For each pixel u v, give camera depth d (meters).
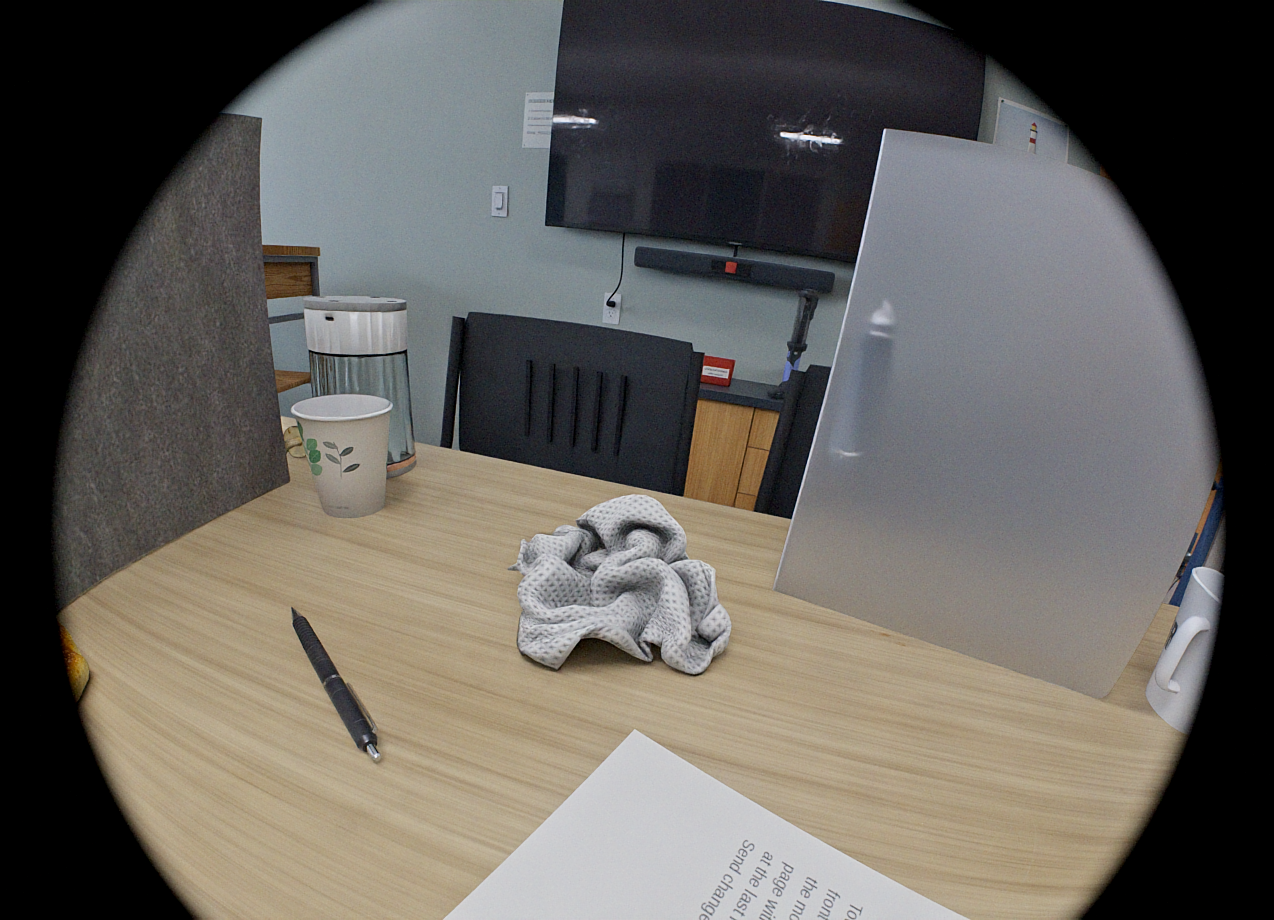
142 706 0.222
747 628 0.354
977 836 0.219
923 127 1.432
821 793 0.238
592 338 0.870
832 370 0.329
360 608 0.322
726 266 1.743
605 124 1.665
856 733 0.275
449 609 0.333
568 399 0.920
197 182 0.301
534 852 0.196
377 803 0.206
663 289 1.921
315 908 0.162
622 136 1.669
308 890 0.167
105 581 0.300
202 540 0.365
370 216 2.079
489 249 2.020
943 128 1.416
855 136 1.498
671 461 0.862
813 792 0.238
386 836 0.193
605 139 1.686
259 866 0.171
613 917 0.177
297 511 0.426
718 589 0.395
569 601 0.337
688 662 0.303
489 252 2.025
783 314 1.850
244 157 0.335
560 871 0.191
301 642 0.277
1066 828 0.222
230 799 0.192
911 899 0.190
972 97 1.347
